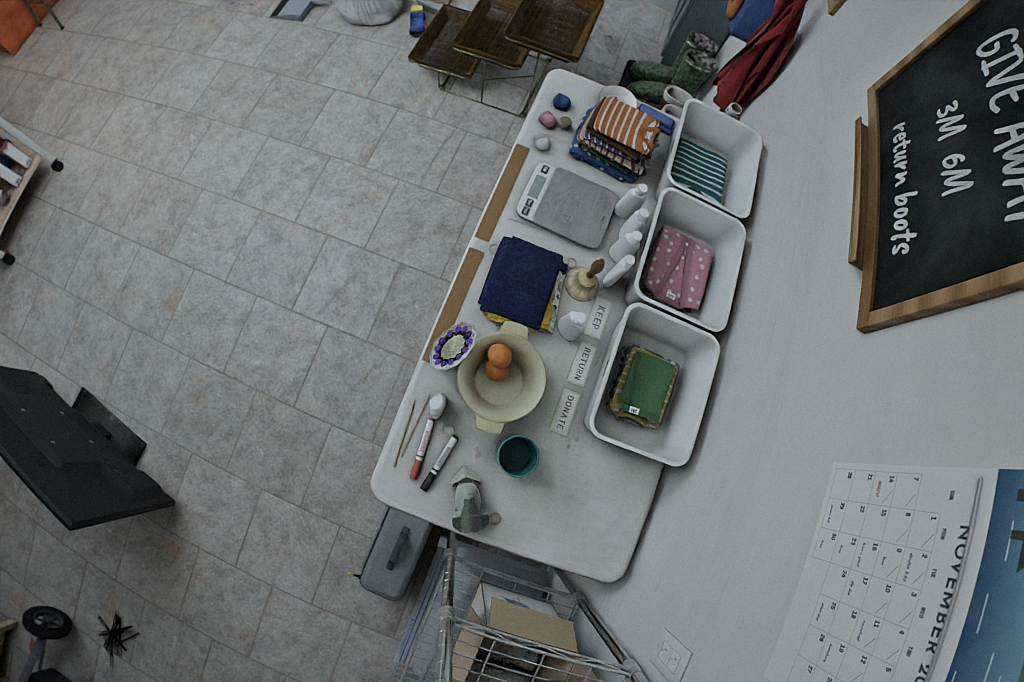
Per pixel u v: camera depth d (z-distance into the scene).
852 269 0.617
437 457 0.959
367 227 1.793
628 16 2.132
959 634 0.266
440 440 0.965
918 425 0.412
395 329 1.736
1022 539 0.246
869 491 0.447
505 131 1.924
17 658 1.298
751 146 1.066
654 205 1.107
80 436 1.332
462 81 1.952
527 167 1.090
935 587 0.312
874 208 0.572
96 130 1.751
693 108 1.057
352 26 1.962
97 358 1.589
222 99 1.835
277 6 1.952
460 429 0.973
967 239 0.392
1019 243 0.319
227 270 1.709
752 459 0.720
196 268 1.697
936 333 0.423
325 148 1.835
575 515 0.965
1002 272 0.330
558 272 1.010
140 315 1.640
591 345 1.029
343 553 1.580
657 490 1.030
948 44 0.450
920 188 0.487
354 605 1.550
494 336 0.927
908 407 0.436
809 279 0.730
